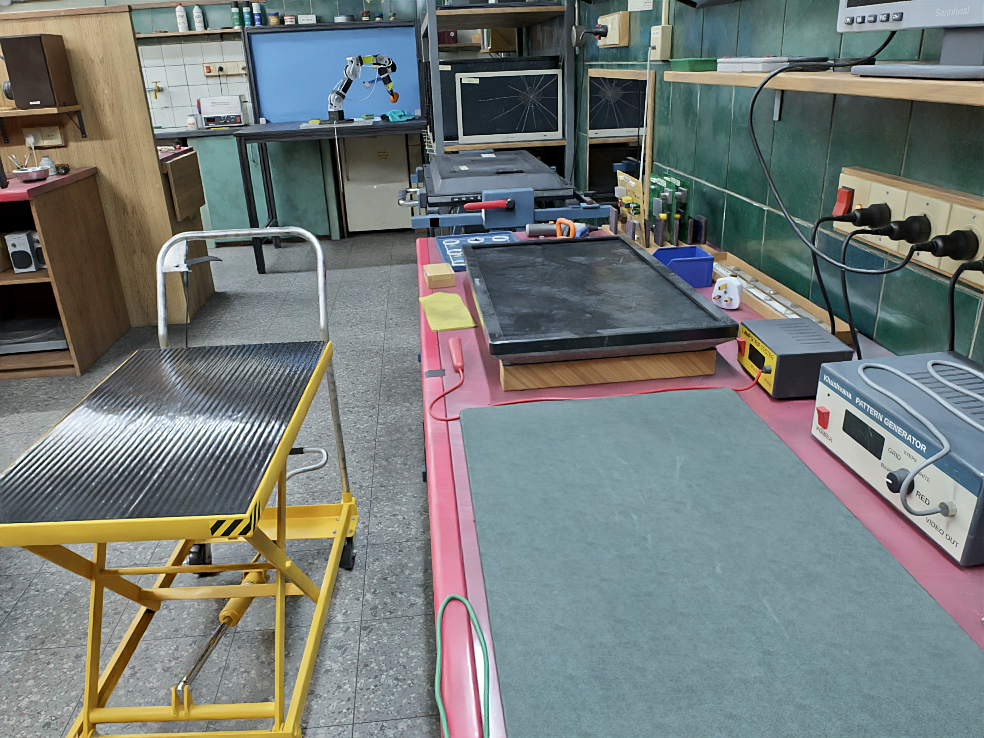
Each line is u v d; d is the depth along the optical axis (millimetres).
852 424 749
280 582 1339
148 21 5333
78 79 3331
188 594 1521
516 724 482
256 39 4855
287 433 1263
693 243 1668
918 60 955
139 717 1280
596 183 2726
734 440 819
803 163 1273
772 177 1390
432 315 1289
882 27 835
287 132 4381
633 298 1099
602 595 595
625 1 2220
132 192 3556
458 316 1281
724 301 1248
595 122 2665
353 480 2315
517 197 1968
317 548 1993
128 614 1768
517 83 2997
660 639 547
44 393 3054
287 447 1257
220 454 1196
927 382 741
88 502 1073
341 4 5430
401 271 4622
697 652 533
